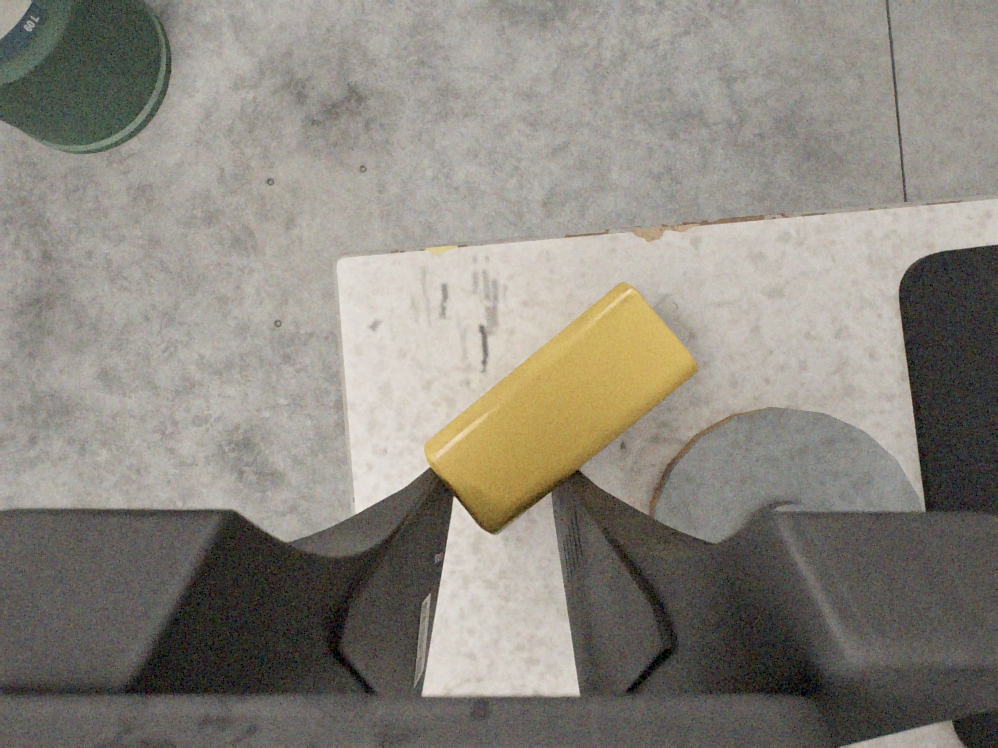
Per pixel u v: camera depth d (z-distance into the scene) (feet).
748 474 0.534
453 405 0.572
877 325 0.558
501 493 0.372
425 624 0.344
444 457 0.374
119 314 3.080
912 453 0.555
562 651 0.565
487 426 0.373
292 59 3.065
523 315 0.571
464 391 0.572
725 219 0.567
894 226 0.559
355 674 0.201
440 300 0.574
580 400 0.371
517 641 0.566
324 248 3.044
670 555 0.176
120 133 3.032
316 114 3.056
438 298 0.574
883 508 0.529
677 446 0.563
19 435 3.090
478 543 0.569
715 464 0.535
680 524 0.536
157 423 3.064
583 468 0.566
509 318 0.571
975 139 2.929
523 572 0.567
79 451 3.077
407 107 3.039
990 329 0.542
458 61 3.032
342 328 0.577
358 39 3.054
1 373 3.099
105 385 3.077
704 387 0.563
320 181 3.050
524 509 0.378
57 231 3.099
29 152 3.111
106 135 3.001
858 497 0.530
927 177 2.935
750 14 2.980
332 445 3.028
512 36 3.024
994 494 0.540
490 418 0.373
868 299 0.559
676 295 0.444
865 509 0.530
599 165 2.997
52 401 3.086
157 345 3.070
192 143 3.079
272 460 3.038
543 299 0.570
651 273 0.567
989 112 2.929
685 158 2.982
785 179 2.961
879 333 0.558
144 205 3.083
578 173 3.001
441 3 3.040
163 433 3.062
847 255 0.560
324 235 3.045
